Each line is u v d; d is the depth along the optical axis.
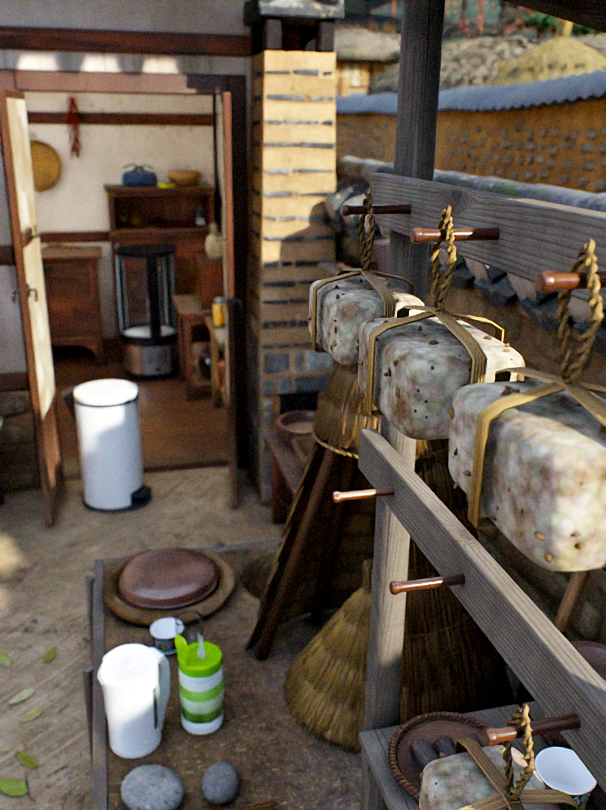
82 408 3.674
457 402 0.622
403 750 1.333
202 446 4.617
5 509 3.846
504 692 1.927
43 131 5.898
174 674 2.169
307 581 2.318
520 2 1.058
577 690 0.687
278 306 3.583
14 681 2.670
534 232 0.700
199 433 4.808
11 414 3.873
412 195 0.968
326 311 0.976
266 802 1.728
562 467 0.494
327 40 3.261
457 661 1.782
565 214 0.652
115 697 1.814
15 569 3.334
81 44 3.415
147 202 6.198
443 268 2.317
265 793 1.789
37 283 3.527
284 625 2.386
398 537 1.273
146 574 2.468
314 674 2.010
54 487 3.803
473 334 0.785
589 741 0.674
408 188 0.979
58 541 3.560
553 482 0.498
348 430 1.720
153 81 3.547
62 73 3.446
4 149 3.067
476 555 0.888
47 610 3.058
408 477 1.082
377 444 1.192
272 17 3.186
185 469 4.310
